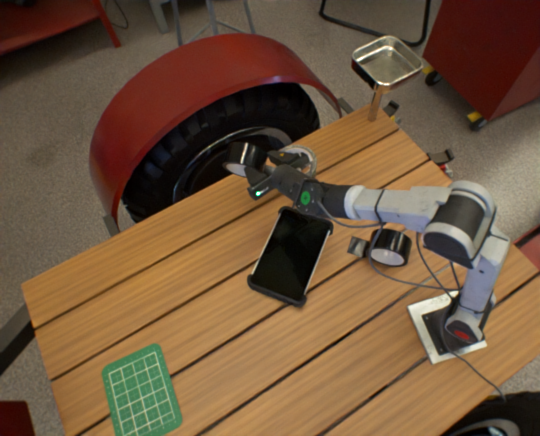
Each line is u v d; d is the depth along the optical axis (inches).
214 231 37.15
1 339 33.41
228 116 37.43
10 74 77.88
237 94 37.93
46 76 77.37
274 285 32.59
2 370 34.04
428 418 28.86
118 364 31.11
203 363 31.10
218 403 29.70
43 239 60.28
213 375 30.66
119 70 77.66
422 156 40.10
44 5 75.81
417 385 29.94
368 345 31.44
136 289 34.14
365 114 42.95
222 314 32.93
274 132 44.85
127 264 35.27
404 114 70.39
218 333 32.19
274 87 40.43
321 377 30.39
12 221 61.93
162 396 29.92
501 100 57.37
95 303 33.63
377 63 36.55
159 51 80.01
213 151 42.90
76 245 59.66
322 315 32.68
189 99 33.56
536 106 70.55
